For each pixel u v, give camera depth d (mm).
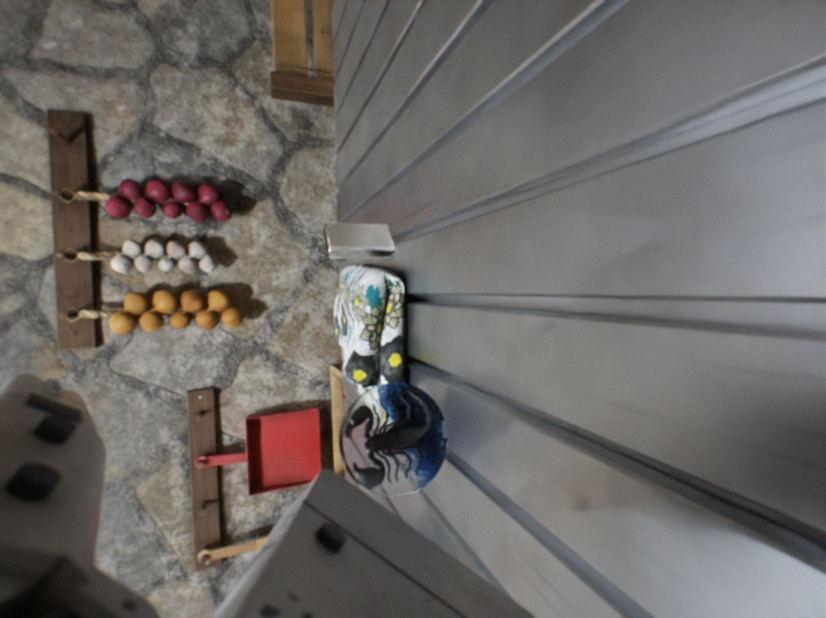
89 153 1059
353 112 534
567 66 172
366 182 487
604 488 163
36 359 1017
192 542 1144
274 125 1232
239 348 1194
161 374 1118
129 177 1091
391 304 367
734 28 113
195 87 1149
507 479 228
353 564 54
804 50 99
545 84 186
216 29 1170
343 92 587
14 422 50
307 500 65
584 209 167
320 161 1279
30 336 1012
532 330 201
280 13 1084
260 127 1214
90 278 1040
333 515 66
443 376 320
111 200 1006
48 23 1029
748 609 115
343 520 67
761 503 111
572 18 169
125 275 1086
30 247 1013
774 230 106
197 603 1148
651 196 138
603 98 155
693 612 130
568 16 171
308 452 1210
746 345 113
